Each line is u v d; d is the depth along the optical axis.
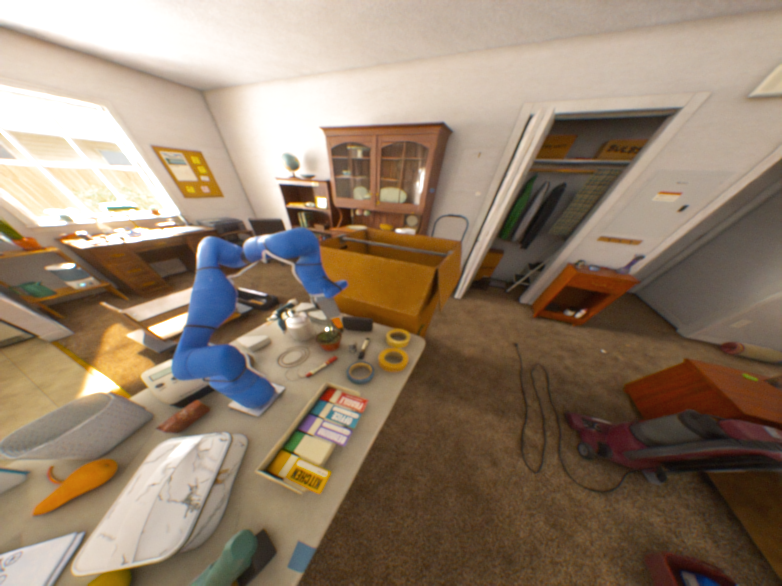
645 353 1.842
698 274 2.266
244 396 0.536
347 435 0.512
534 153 1.520
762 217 1.953
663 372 1.262
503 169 1.743
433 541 0.807
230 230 2.805
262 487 0.459
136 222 2.295
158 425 0.559
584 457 1.060
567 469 1.040
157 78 2.031
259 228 2.697
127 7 1.177
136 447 0.513
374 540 0.803
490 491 0.951
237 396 0.523
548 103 1.411
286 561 0.372
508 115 1.530
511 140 1.605
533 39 1.249
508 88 1.443
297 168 2.345
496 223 1.791
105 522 0.360
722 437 0.746
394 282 0.793
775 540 0.764
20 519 0.400
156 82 2.036
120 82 1.869
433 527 0.841
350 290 0.889
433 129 1.516
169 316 1.969
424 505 0.897
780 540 0.755
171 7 1.159
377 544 0.795
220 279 0.514
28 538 0.381
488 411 1.292
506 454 1.088
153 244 2.092
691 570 0.755
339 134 1.791
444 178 1.972
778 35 1.002
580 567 0.770
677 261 2.545
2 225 1.596
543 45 1.273
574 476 1.016
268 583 0.351
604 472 1.037
